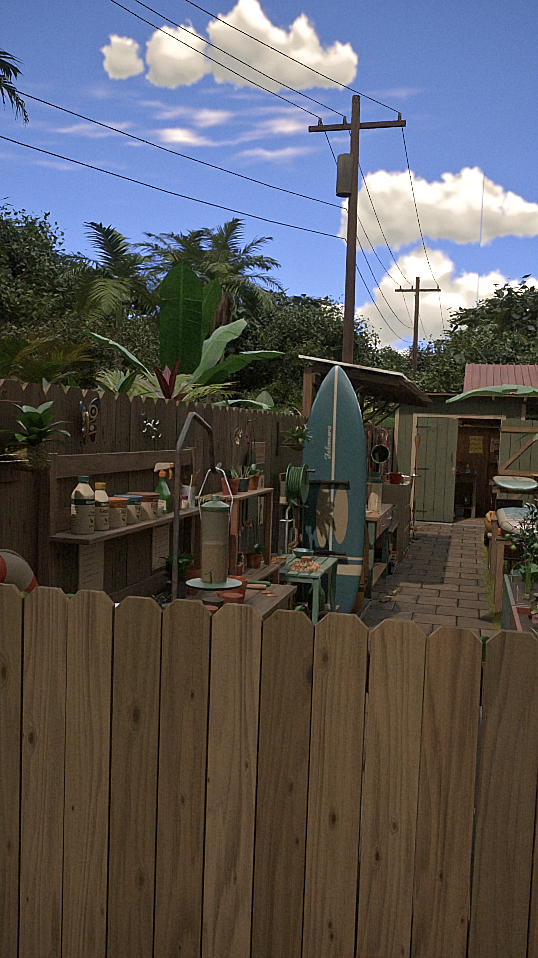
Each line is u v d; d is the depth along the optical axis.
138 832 1.630
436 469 14.827
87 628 1.632
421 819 1.479
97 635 1.627
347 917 1.526
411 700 1.470
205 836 1.606
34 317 32.459
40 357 25.365
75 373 25.264
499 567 7.470
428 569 9.721
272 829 1.555
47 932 1.699
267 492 4.758
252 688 1.548
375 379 7.348
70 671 1.648
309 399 7.493
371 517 7.553
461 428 16.391
